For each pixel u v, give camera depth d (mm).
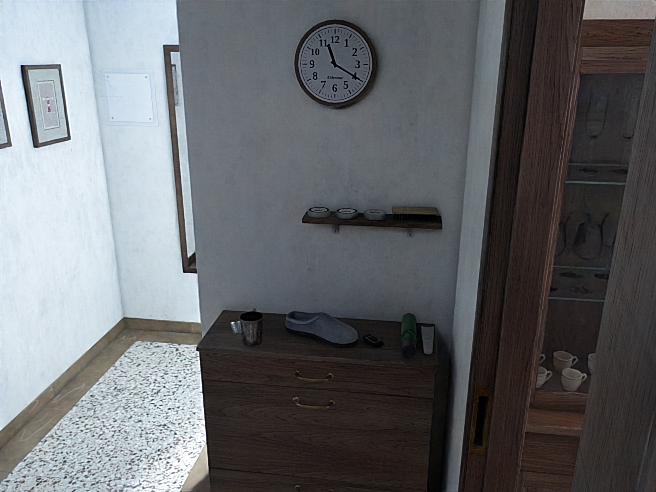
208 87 1902
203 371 1928
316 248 2036
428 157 1874
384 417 1885
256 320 1933
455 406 1821
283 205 2001
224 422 1985
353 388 1866
